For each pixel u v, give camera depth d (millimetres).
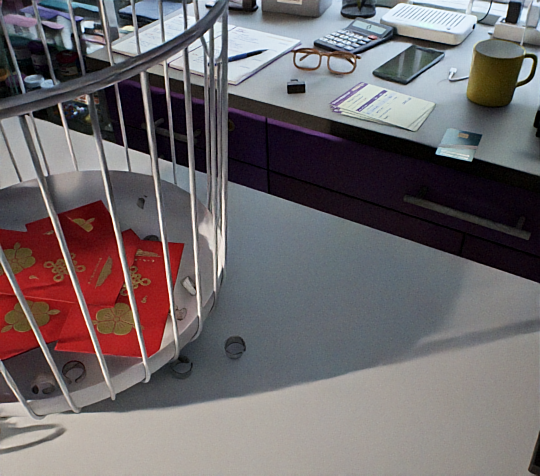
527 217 901
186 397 548
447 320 609
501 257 969
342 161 1035
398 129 939
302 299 639
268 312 626
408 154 928
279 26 1298
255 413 532
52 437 519
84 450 509
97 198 757
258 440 511
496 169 861
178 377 560
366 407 533
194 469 492
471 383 548
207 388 555
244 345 580
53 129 945
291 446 506
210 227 676
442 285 648
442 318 611
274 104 1019
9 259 625
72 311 579
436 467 486
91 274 617
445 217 985
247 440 511
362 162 1013
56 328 565
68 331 560
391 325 606
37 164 333
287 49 1183
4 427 528
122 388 516
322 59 1155
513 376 552
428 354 576
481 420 518
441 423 517
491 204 923
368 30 1226
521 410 524
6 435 522
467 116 965
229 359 580
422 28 1194
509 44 978
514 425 513
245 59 1148
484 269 665
